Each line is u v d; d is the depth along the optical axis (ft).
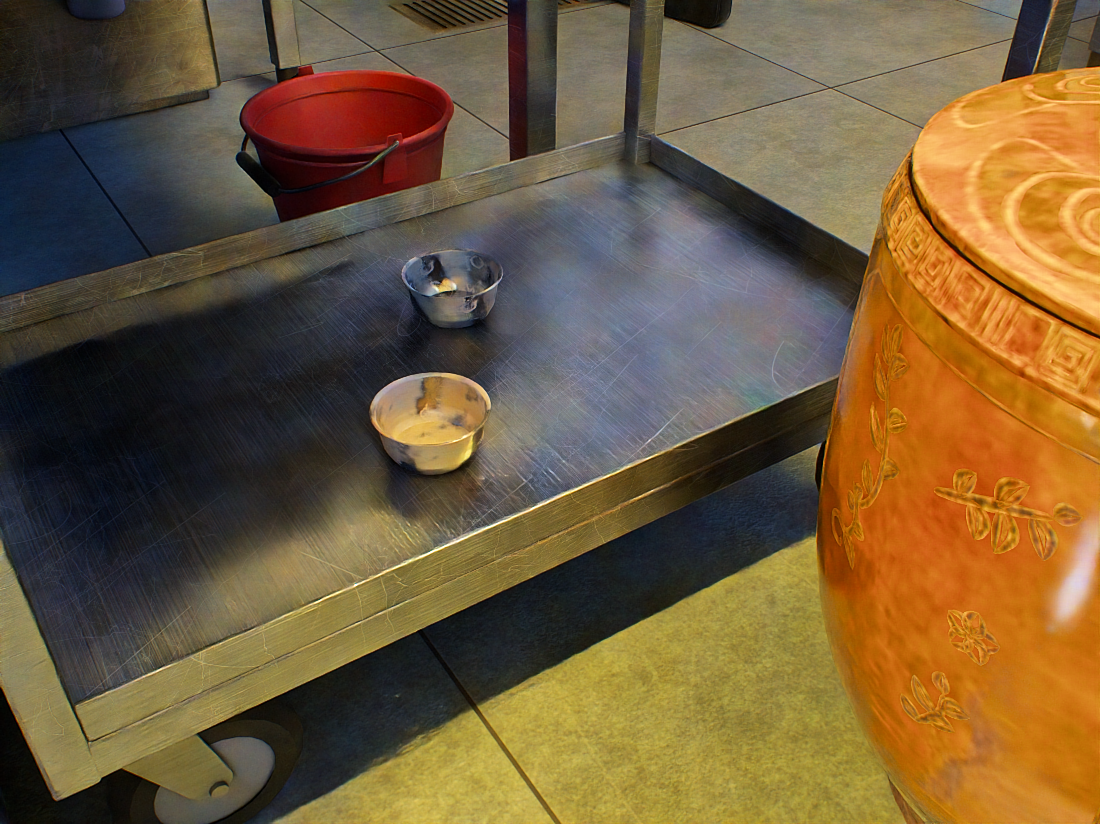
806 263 3.146
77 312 2.915
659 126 5.453
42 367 2.711
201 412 2.568
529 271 3.101
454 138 5.322
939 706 1.751
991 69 6.119
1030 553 1.498
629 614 2.872
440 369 2.713
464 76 5.990
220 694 1.943
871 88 5.879
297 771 2.488
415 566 2.057
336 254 3.174
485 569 2.175
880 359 1.735
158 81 5.459
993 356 1.458
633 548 3.068
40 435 2.496
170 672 1.852
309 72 4.186
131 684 1.818
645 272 3.100
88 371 2.698
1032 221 1.498
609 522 2.324
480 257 2.951
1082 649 1.495
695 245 3.228
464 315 2.817
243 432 2.508
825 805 2.426
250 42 6.413
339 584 2.130
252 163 3.881
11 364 2.721
